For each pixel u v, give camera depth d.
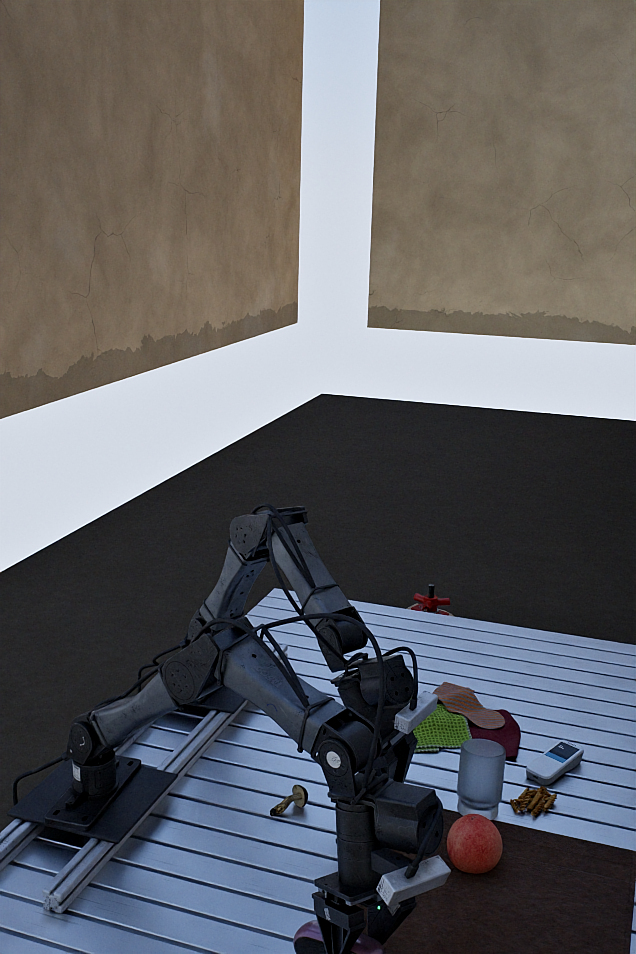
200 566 4.781
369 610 2.383
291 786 1.665
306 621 1.510
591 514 5.739
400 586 4.599
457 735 1.824
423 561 4.924
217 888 1.426
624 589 4.633
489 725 1.836
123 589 4.480
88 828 1.475
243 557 1.736
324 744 1.205
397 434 7.561
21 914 1.355
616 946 1.319
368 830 1.209
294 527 1.669
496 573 4.791
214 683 1.347
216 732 1.803
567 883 1.439
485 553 5.058
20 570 4.671
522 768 1.736
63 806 1.516
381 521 5.516
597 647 2.217
